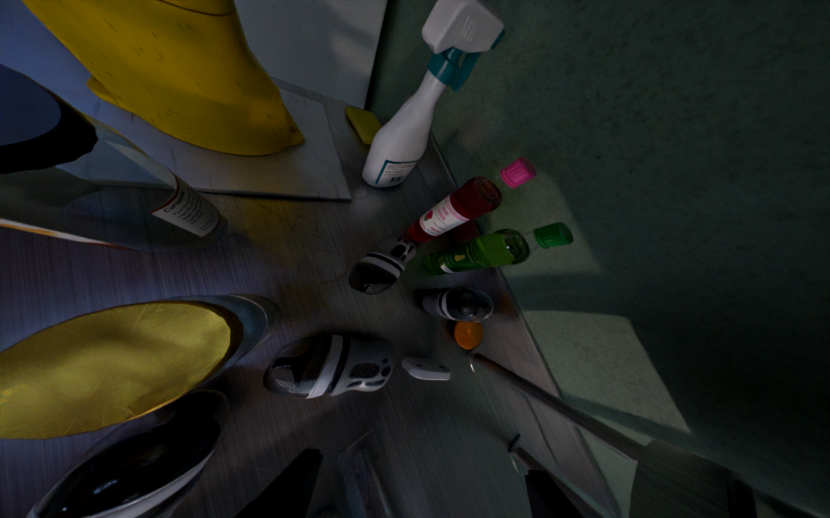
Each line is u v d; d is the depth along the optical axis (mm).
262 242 214
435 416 251
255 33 340
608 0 161
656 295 187
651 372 207
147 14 116
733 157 136
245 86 174
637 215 183
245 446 157
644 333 203
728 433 174
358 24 362
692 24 135
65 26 125
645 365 209
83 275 144
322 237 254
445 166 361
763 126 125
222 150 212
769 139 125
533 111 228
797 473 151
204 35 133
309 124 294
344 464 183
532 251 279
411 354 264
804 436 144
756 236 137
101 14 114
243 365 172
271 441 165
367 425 207
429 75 183
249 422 162
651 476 108
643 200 177
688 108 145
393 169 294
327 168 283
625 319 212
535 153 239
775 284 137
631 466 251
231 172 212
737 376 161
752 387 157
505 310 338
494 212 313
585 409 280
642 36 153
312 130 293
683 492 100
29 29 166
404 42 373
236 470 150
